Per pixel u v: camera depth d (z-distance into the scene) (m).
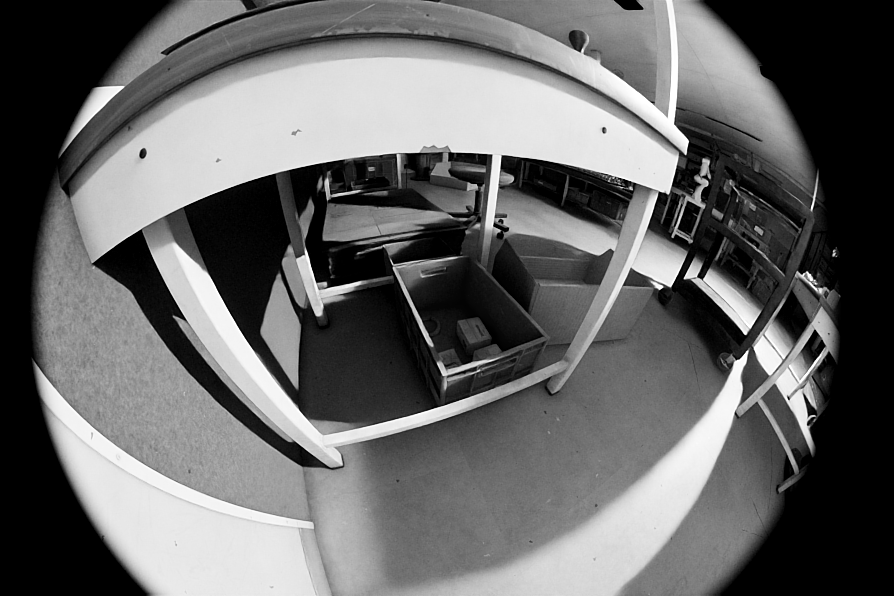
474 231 1.811
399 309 1.015
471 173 1.414
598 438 0.613
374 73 0.117
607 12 0.618
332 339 0.942
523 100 0.158
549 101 0.162
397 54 0.111
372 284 0.956
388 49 0.106
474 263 0.940
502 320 0.836
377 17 0.080
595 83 0.143
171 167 0.090
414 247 1.244
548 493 0.503
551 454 0.595
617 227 2.316
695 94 1.047
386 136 0.152
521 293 0.877
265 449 0.395
